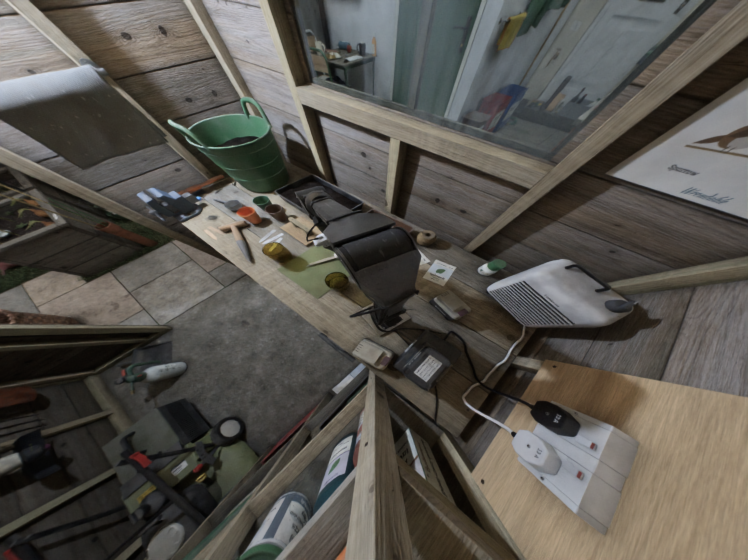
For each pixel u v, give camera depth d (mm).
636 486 200
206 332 1344
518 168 369
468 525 216
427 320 562
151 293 1485
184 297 1470
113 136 536
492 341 536
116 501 846
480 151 383
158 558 661
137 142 576
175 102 622
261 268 642
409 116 441
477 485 324
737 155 237
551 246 505
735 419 190
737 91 206
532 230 499
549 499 239
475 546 187
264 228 723
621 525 188
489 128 2339
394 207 751
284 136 814
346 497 203
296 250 677
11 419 793
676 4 1742
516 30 1561
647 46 1972
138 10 475
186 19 527
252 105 731
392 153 514
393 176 584
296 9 396
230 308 1426
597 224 399
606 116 277
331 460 411
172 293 1485
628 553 173
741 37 175
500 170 391
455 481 396
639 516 184
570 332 499
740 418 188
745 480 162
